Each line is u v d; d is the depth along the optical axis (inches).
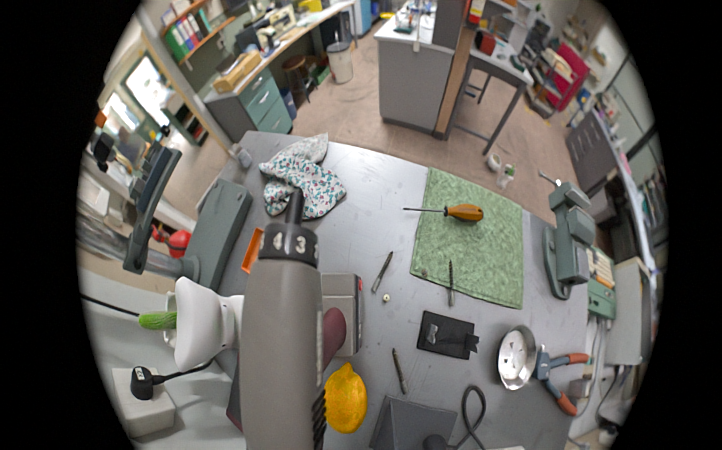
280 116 56.34
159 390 3.01
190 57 26.63
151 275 11.29
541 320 9.65
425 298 11.33
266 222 14.02
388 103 55.78
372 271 12.18
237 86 35.46
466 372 9.35
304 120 68.66
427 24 41.60
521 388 8.15
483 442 7.20
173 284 14.66
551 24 53.64
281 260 3.60
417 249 12.33
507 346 9.25
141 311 5.97
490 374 9.03
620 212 29.93
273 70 66.49
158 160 5.79
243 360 2.66
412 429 8.23
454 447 6.73
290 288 3.34
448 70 38.25
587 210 45.38
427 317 10.61
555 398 6.83
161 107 43.82
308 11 58.76
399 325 10.85
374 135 62.07
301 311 3.34
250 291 3.19
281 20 44.60
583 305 9.07
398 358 9.89
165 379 3.64
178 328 4.56
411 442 7.89
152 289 9.90
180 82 27.25
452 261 11.86
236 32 38.73
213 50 33.80
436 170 14.45
